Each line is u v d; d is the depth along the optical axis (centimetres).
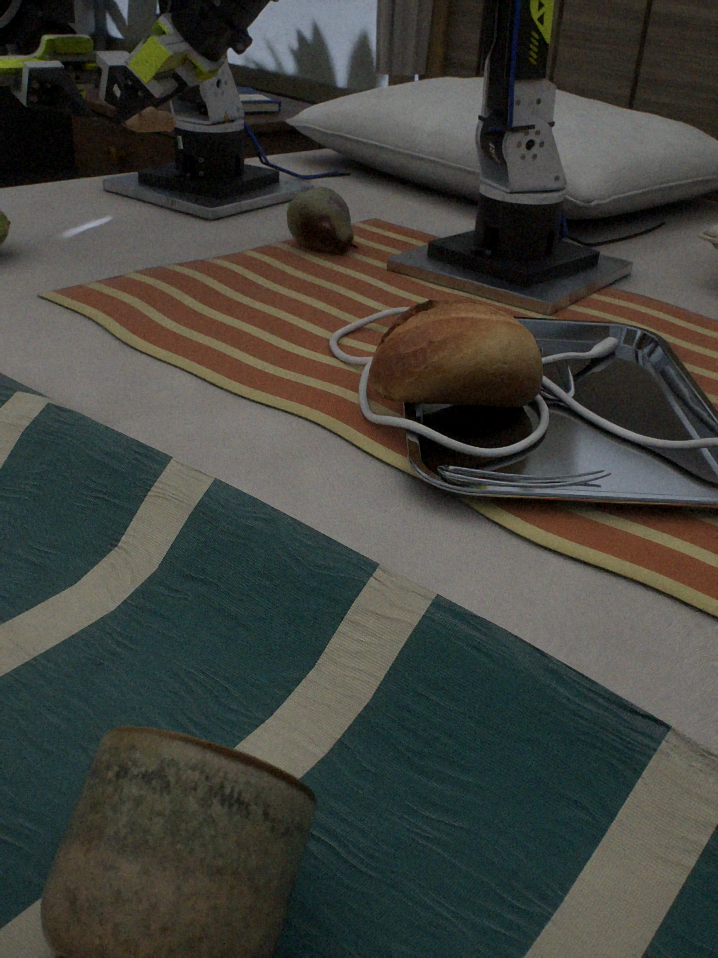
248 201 129.8
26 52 100.0
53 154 291.3
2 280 102.1
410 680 46.9
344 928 38.1
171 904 30.6
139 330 91.3
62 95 95.4
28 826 41.5
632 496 65.9
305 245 115.4
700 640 56.0
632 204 129.7
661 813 41.1
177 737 33.1
